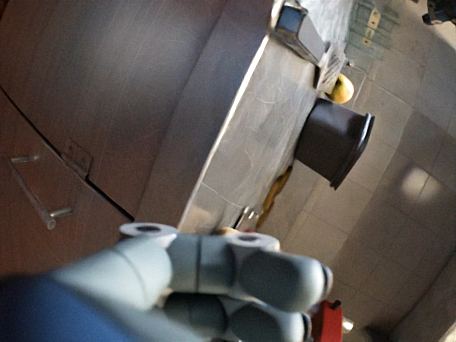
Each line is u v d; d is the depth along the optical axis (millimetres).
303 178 761
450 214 594
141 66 199
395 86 637
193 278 96
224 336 109
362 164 706
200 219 216
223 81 161
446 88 562
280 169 559
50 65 253
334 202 748
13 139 309
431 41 556
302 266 83
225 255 100
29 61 279
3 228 375
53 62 250
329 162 589
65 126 244
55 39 249
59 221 266
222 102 162
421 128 619
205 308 107
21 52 294
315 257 783
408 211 658
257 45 150
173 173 180
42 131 266
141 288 68
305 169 756
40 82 264
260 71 167
